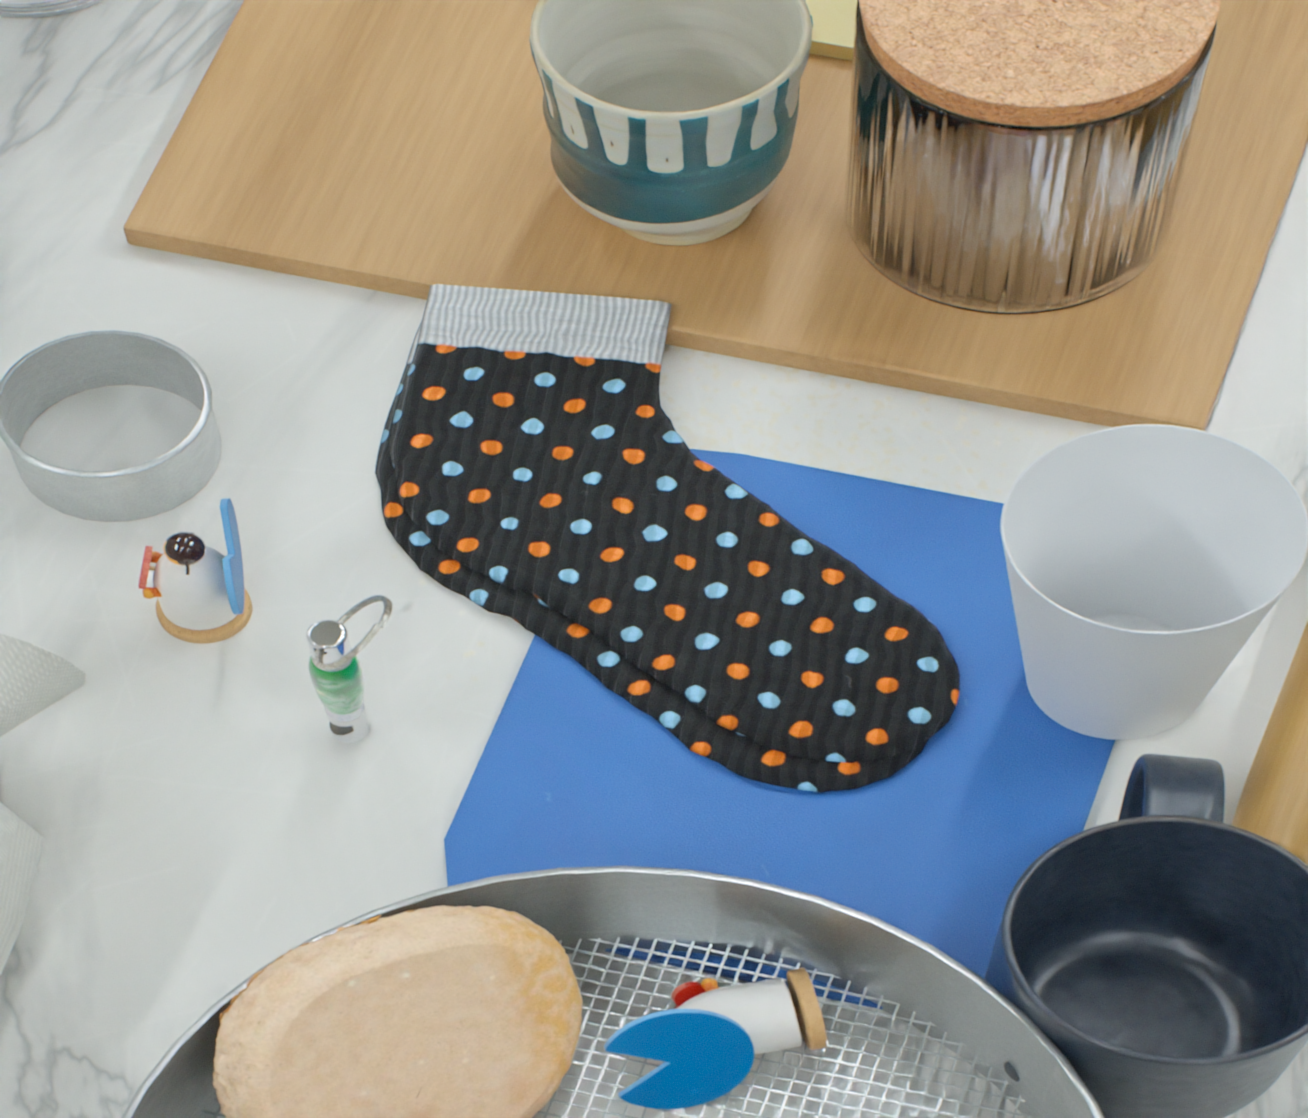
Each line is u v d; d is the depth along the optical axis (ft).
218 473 3.748
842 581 3.623
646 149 3.569
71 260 3.881
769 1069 3.417
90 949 3.497
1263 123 3.870
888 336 3.756
